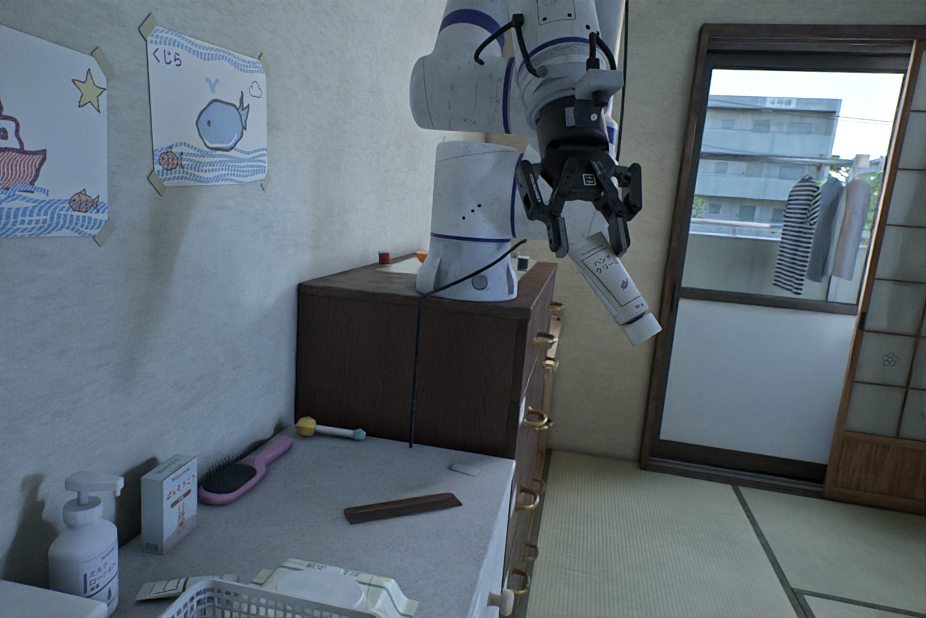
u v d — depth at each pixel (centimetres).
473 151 107.7
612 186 63.4
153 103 74.4
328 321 116.9
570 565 212.8
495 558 96.9
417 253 158.0
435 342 113.0
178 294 83.0
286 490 93.8
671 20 268.9
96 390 70.8
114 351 72.8
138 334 76.4
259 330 105.0
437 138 206.0
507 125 82.3
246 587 57.5
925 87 248.9
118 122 69.6
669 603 196.8
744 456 302.8
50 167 61.5
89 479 61.3
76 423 68.5
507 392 111.7
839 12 255.6
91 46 65.0
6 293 58.6
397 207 171.8
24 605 53.8
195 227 84.9
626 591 201.0
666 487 278.4
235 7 88.6
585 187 63.5
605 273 60.9
